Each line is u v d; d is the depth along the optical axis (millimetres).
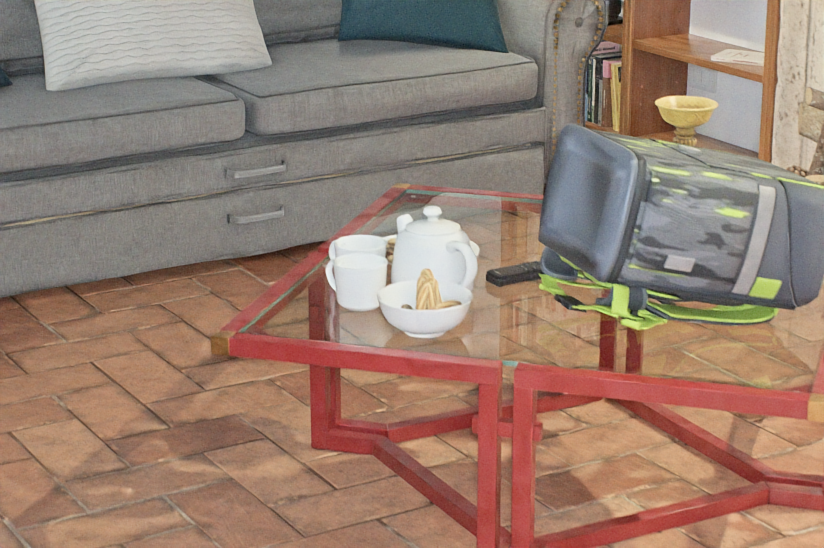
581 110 4864
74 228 4189
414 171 4623
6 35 4430
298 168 4444
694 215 2757
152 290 4282
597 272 2792
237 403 3622
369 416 3556
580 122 4872
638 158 2750
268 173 4366
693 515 3096
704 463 3342
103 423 3526
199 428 3502
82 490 3237
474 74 4629
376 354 2823
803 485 3197
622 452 3390
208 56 4492
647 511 3076
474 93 4632
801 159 4654
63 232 4176
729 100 5120
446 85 4590
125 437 3465
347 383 3722
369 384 3719
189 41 4460
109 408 3597
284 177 4430
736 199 2781
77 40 4337
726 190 2776
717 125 5182
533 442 2800
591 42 4811
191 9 4466
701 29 5174
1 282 4131
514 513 2833
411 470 3238
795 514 3137
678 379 2722
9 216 4093
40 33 4468
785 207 2821
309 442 3438
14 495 3218
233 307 4168
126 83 4383
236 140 4350
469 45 4772
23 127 4070
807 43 4564
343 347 2850
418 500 3196
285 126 4389
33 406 3608
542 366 2770
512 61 4712
